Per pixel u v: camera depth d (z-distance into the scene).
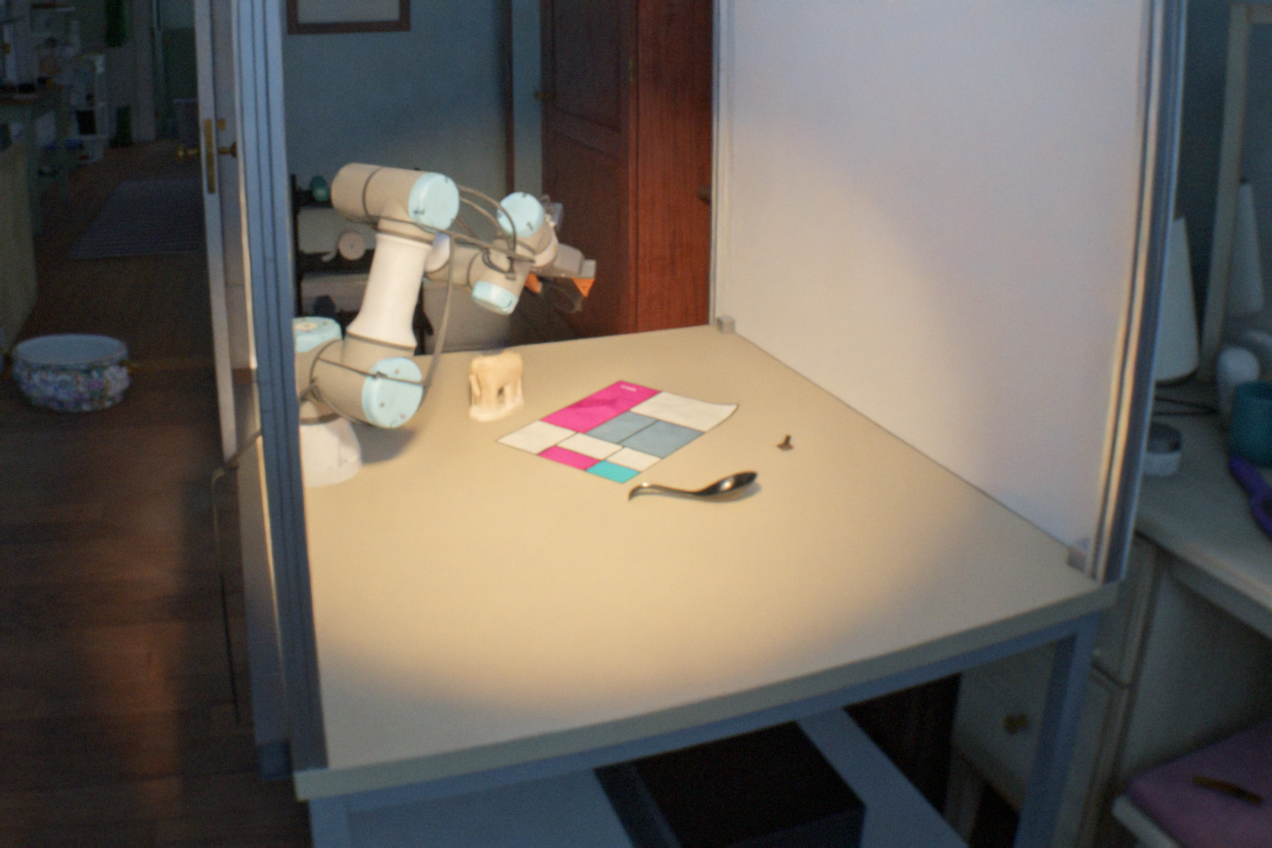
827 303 1.660
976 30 1.282
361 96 3.811
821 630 1.016
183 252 5.541
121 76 9.711
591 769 1.436
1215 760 1.050
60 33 9.207
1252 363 1.254
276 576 0.793
